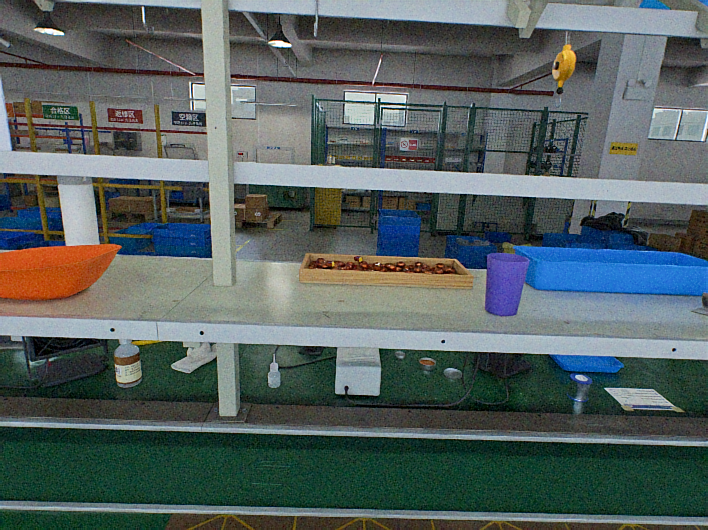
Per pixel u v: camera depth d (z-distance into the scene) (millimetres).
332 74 9637
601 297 968
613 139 5183
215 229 889
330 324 745
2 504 747
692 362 1436
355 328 729
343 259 1116
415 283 975
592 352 746
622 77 5000
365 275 967
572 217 5867
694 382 1302
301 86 9692
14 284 736
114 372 1201
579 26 837
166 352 1331
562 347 743
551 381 1268
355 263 1120
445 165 10210
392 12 825
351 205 10042
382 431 987
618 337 745
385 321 770
